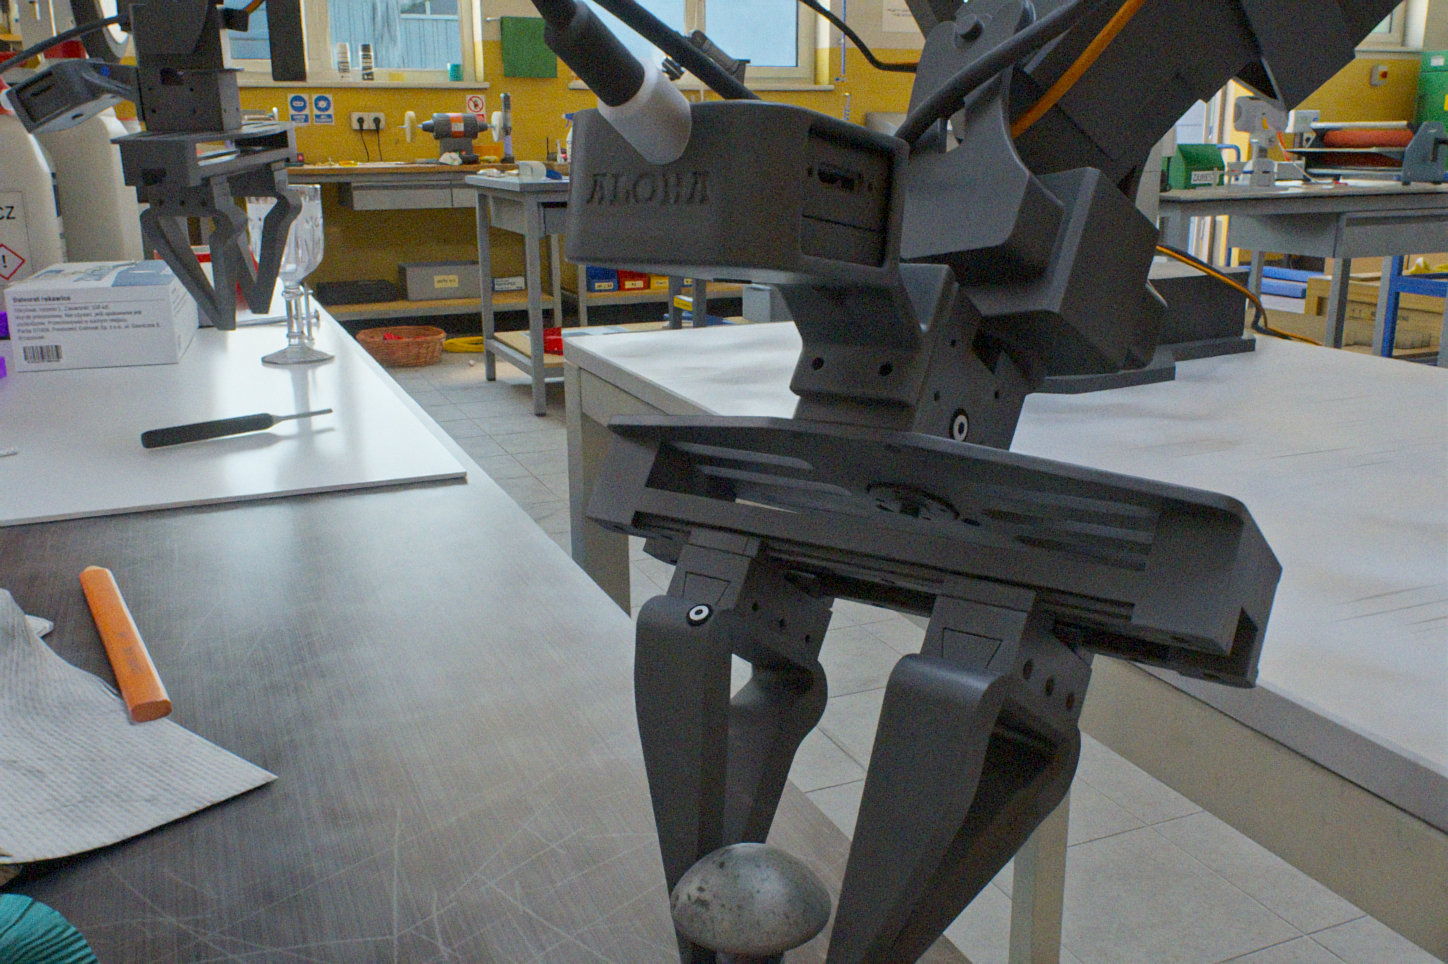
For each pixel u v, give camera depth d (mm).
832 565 274
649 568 3187
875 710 2397
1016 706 246
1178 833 1971
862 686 2500
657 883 330
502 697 439
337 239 6961
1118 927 1739
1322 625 405
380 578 557
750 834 285
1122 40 286
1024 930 1292
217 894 326
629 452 314
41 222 1336
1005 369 283
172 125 746
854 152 214
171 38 715
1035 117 288
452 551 593
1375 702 351
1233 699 376
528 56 7056
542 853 344
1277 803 367
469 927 312
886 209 224
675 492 301
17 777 378
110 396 933
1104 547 271
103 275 1115
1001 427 285
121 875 335
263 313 816
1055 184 275
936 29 306
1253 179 3854
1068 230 266
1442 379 800
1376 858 337
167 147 688
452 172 6486
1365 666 374
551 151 7304
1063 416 704
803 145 199
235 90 758
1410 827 327
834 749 2246
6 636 434
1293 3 288
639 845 347
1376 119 9668
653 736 277
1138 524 249
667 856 273
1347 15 299
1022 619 242
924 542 261
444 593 539
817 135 207
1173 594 231
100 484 697
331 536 616
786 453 284
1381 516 519
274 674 459
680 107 198
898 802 241
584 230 215
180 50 717
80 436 809
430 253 7171
